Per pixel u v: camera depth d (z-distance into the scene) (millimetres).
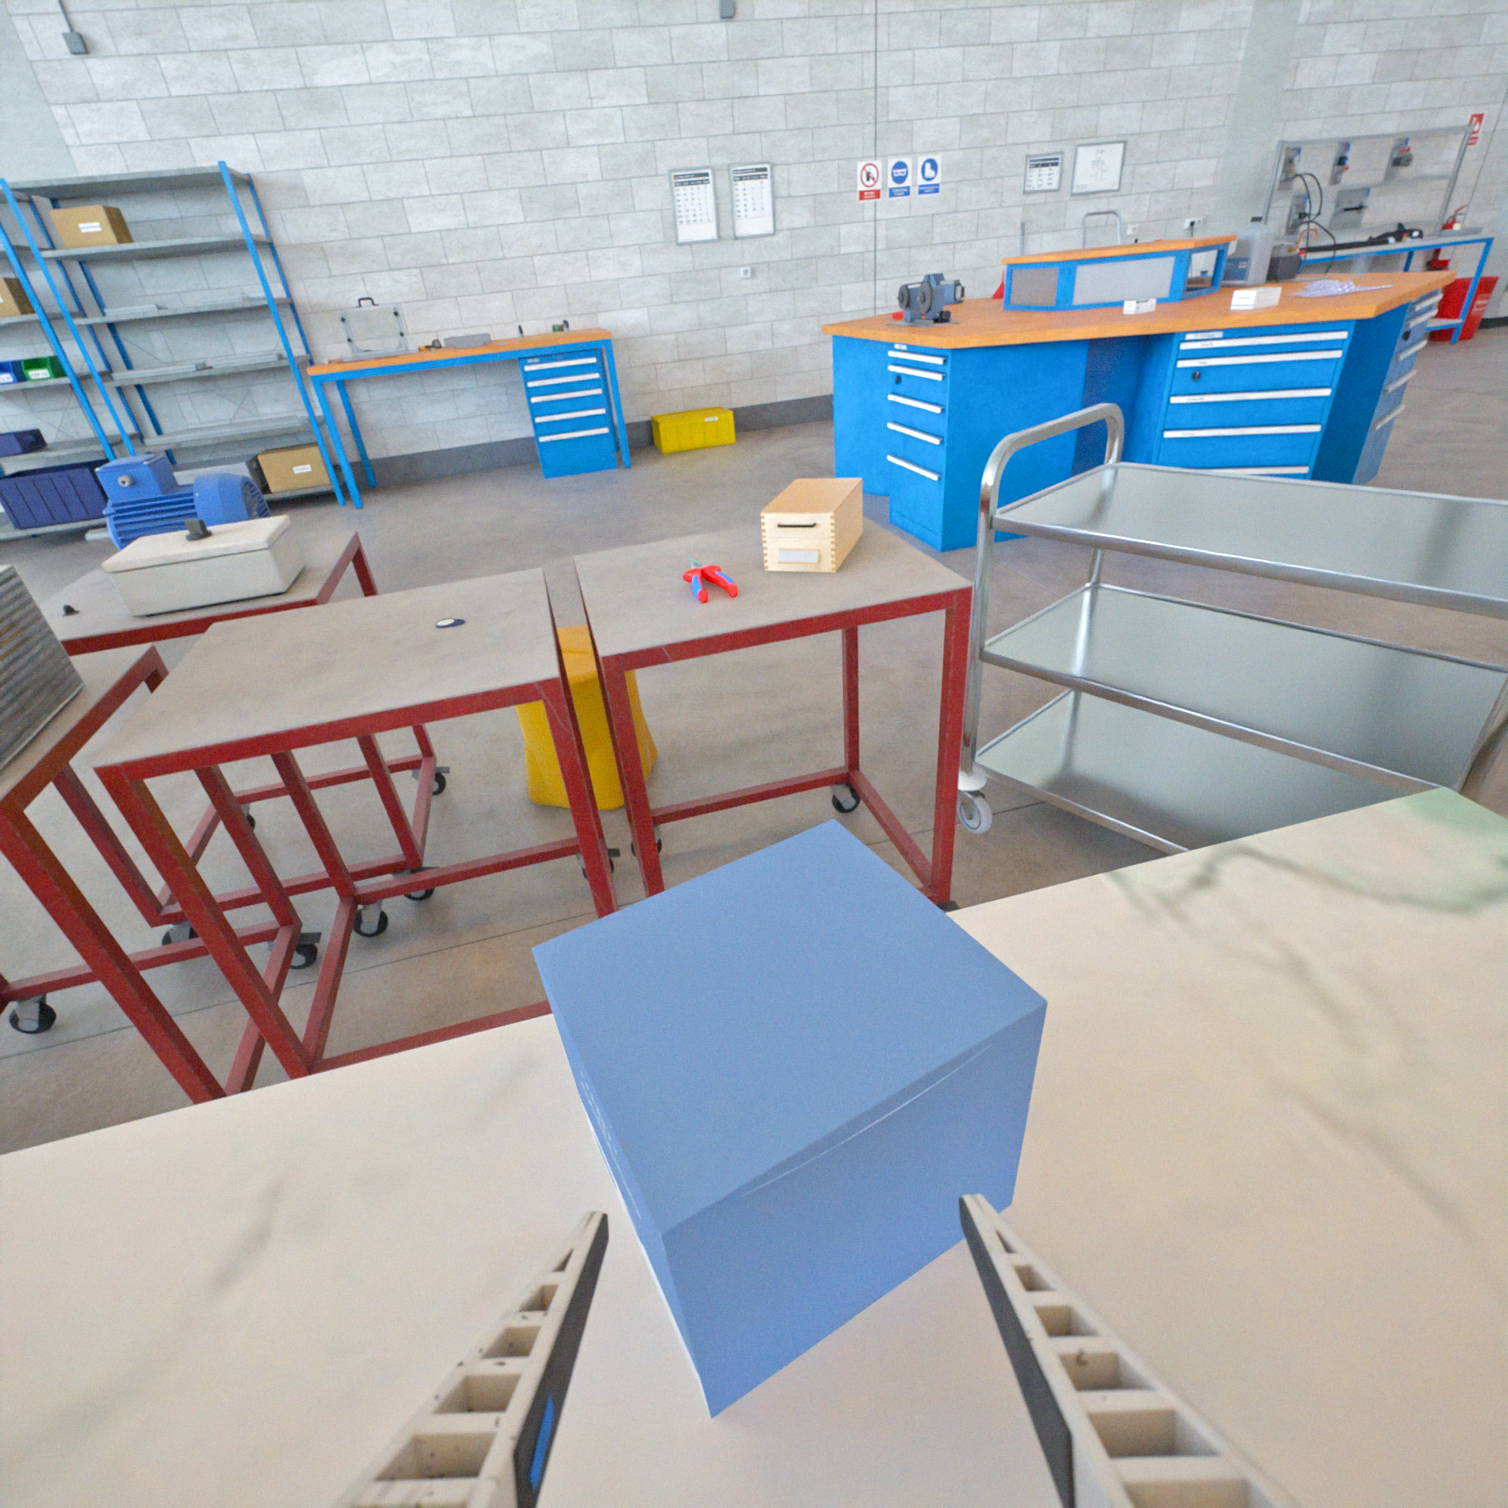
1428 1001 348
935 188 6133
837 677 2632
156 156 4935
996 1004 232
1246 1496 102
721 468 5555
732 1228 200
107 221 4651
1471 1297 254
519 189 5482
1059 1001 366
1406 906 395
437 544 4538
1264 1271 265
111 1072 1507
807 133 5745
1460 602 1033
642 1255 288
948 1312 264
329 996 1447
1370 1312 253
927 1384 248
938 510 3534
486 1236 299
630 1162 201
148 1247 308
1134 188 6509
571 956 264
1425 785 1149
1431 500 1358
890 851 1846
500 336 5894
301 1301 286
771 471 5329
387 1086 360
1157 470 1682
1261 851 439
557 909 1782
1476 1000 346
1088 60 5964
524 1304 145
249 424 5425
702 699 2587
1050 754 1803
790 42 5454
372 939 1755
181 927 1714
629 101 5393
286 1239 305
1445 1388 235
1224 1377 242
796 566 1310
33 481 5175
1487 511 1287
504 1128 337
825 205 6005
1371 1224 275
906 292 3718
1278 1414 234
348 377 5122
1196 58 6143
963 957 248
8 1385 271
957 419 3303
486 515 5023
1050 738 1859
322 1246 302
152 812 1017
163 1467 248
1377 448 3771
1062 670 1548
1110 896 420
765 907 276
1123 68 6050
